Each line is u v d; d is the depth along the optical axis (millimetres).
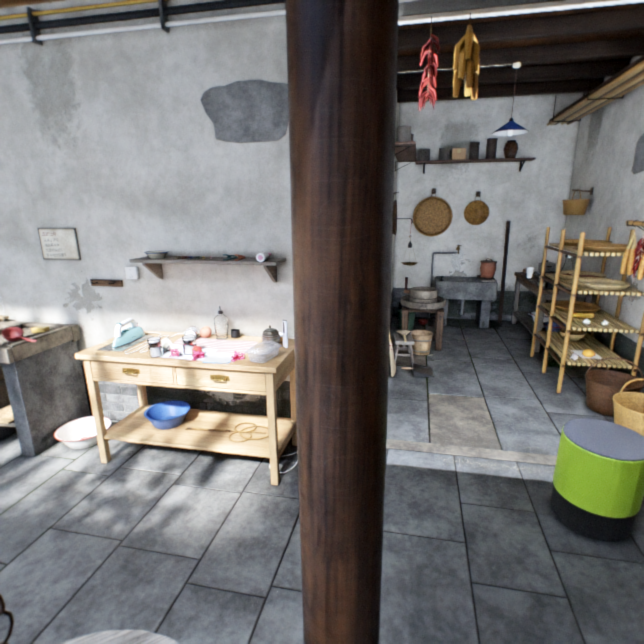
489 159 5508
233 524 2282
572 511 2191
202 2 2464
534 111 5494
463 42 2285
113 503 2455
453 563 2021
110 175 2872
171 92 2639
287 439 2784
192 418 3019
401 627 1715
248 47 2478
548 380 4125
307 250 712
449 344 5228
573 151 5524
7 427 3175
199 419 3003
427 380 4157
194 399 3220
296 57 647
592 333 4566
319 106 640
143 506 2428
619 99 4343
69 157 2899
